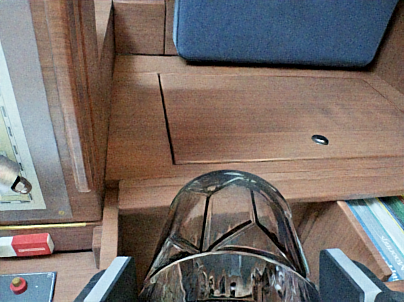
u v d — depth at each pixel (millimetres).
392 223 379
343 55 652
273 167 393
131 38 613
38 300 307
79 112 224
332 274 112
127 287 117
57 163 279
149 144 404
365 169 411
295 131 467
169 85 542
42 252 335
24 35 208
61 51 193
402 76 630
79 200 312
